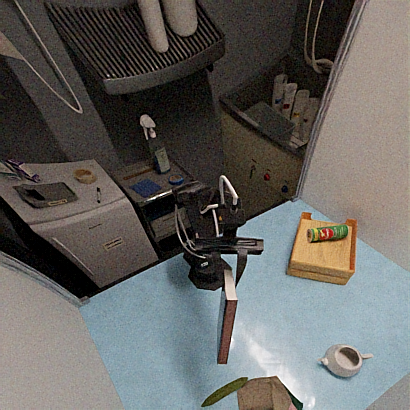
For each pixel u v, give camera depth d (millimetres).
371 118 940
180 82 1592
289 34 1867
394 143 915
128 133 1573
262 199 1926
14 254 1243
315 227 1155
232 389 808
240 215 409
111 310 1022
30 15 1330
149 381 861
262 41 1776
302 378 853
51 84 1391
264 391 816
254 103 1867
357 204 1105
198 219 871
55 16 1306
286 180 1586
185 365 889
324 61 1682
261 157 1658
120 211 1351
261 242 503
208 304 1025
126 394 839
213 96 1723
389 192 978
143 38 1366
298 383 845
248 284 1075
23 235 1690
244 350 913
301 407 784
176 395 834
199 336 948
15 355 537
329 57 1719
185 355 909
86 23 1327
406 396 686
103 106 1474
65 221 1250
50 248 1814
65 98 1418
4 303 634
